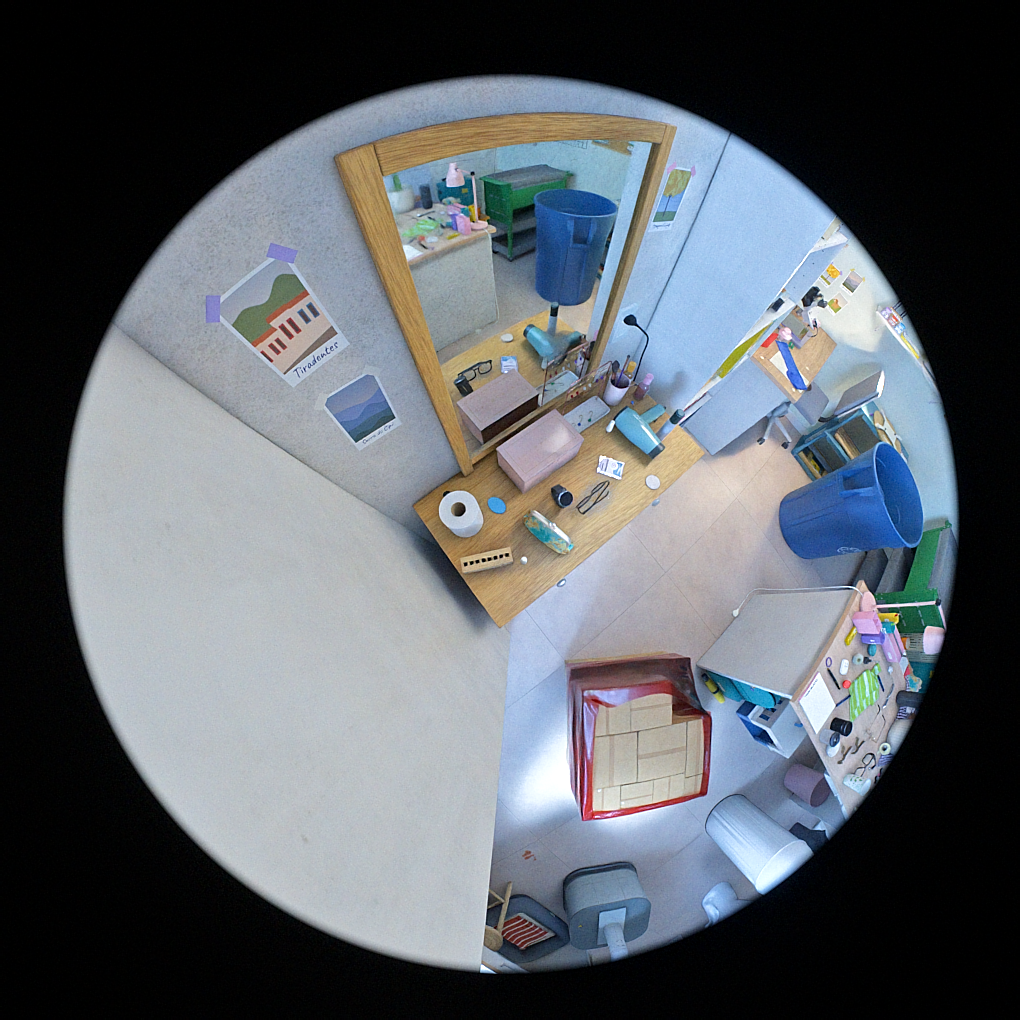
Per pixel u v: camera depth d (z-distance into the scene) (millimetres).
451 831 169
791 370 1065
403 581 534
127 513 97
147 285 110
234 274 168
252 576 186
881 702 649
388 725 216
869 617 679
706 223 436
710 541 1604
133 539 96
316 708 162
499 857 1156
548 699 1407
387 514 777
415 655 365
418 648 389
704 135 234
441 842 152
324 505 412
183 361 189
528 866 1135
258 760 99
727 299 540
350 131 120
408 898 94
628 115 190
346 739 165
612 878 1003
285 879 60
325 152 126
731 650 1271
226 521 188
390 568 515
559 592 1549
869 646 711
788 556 1565
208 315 177
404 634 380
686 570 1564
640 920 772
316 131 104
